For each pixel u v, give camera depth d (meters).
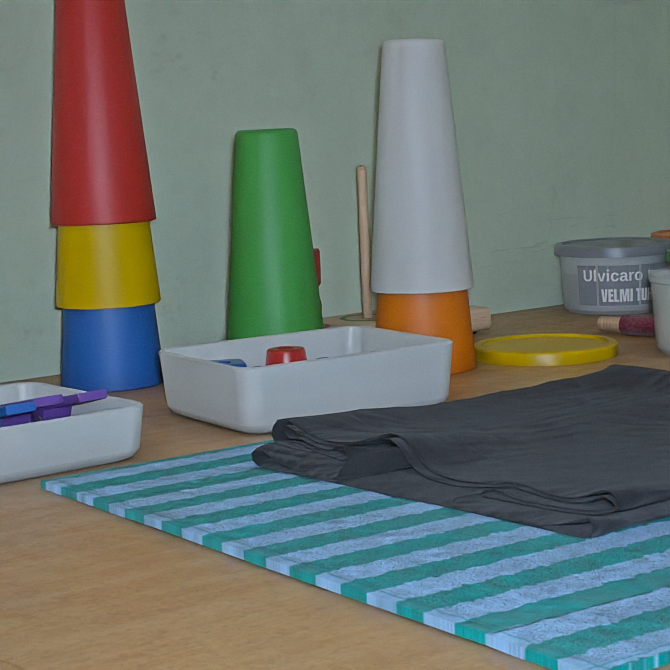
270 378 0.959
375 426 0.899
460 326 1.158
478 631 0.574
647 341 1.269
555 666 0.544
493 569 0.649
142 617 0.623
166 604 0.638
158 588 0.660
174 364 1.022
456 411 0.937
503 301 1.492
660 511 0.704
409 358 1.009
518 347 1.218
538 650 0.553
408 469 0.824
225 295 1.320
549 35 1.498
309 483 0.813
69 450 0.880
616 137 1.557
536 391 0.983
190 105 1.288
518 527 0.712
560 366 1.168
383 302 1.164
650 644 0.554
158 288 1.165
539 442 0.862
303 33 1.344
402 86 1.138
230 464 0.868
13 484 0.862
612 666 0.534
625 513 0.702
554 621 0.582
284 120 1.340
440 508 0.751
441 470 0.804
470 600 0.610
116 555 0.713
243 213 1.139
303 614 0.618
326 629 0.599
